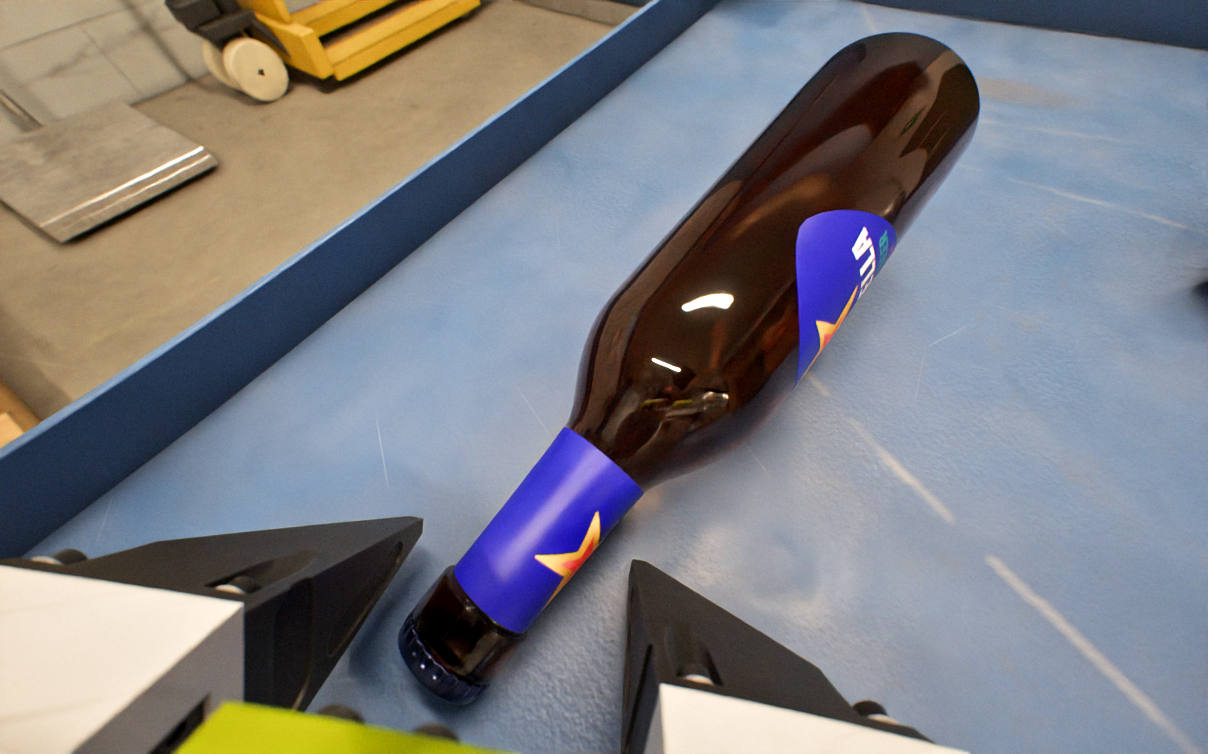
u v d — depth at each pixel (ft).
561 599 0.437
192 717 0.208
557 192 0.773
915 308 0.609
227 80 5.611
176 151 4.709
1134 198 0.702
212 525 0.490
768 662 0.265
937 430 0.515
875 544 0.453
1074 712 0.381
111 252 4.308
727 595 0.433
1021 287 0.621
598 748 0.377
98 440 0.486
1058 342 0.571
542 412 0.548
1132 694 0.387
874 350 0.576
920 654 0.403
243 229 4.434
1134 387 0.534
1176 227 0.666
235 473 0.521
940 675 0.395
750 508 0.476
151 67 5.736
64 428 0.460
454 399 0.562
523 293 0.652
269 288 0.553
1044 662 0.399
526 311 0.634
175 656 0.191
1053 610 0.419
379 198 0.625
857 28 1.045
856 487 0.484
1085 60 0.915
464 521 0.481
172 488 0.515
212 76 6.111
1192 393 0.528
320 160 5.019
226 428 0.553
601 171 0.800
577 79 0.842
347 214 4.501
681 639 0.283
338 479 0.512
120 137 4.867
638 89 0.946
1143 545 0.446
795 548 0.453
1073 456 0.493
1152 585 0.428
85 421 0.470
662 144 0.837
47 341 3.752
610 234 0.712
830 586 0.434
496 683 0.403
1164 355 0.555
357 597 0.335
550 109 0.819
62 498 0.486
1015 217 0.694
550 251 0.696
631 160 0.814
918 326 0.593
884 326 0.595
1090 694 0.387
